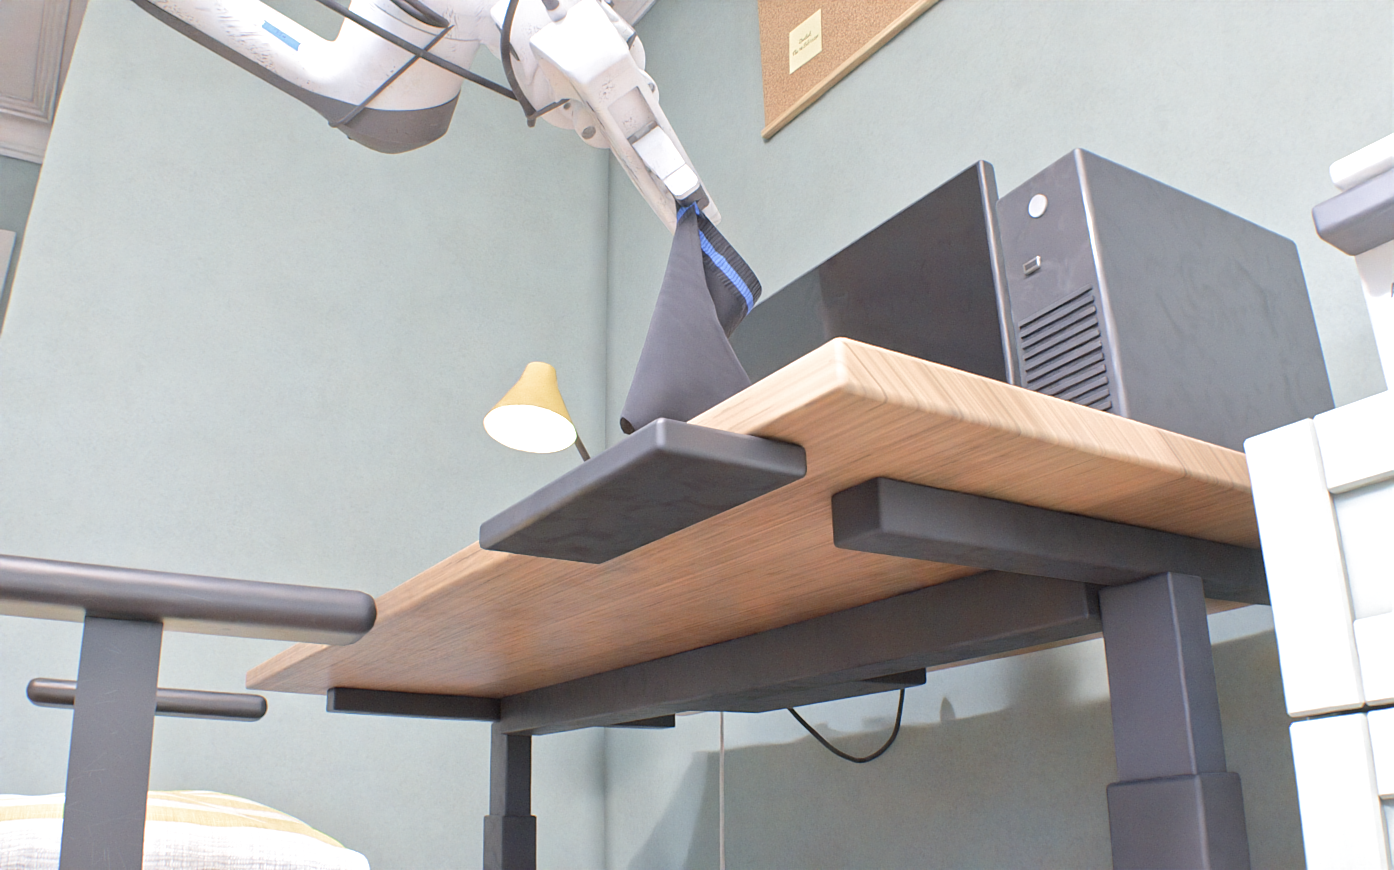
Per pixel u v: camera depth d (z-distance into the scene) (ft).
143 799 1.680
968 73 5.025
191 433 6.019
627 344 7.498
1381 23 3.292
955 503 1.906
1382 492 1.532
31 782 5.034
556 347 7.547
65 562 1.688
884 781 4.715
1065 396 2.520
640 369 2.059
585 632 3.210
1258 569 2.413
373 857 5.863
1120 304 2.476
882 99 5.555
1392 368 1.865
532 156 7.924
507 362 7.301
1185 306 2.613
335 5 2.269
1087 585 2.302
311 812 5.758
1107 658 2.249
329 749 5.920
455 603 2.781
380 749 6.077
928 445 1.693
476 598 2.724
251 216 6.597
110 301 5.965
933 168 5.135
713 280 2.269
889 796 4.671
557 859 6.442
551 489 1.793
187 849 2.032
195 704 3.326
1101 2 4.376
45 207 5.895
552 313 7.613
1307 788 1.525
